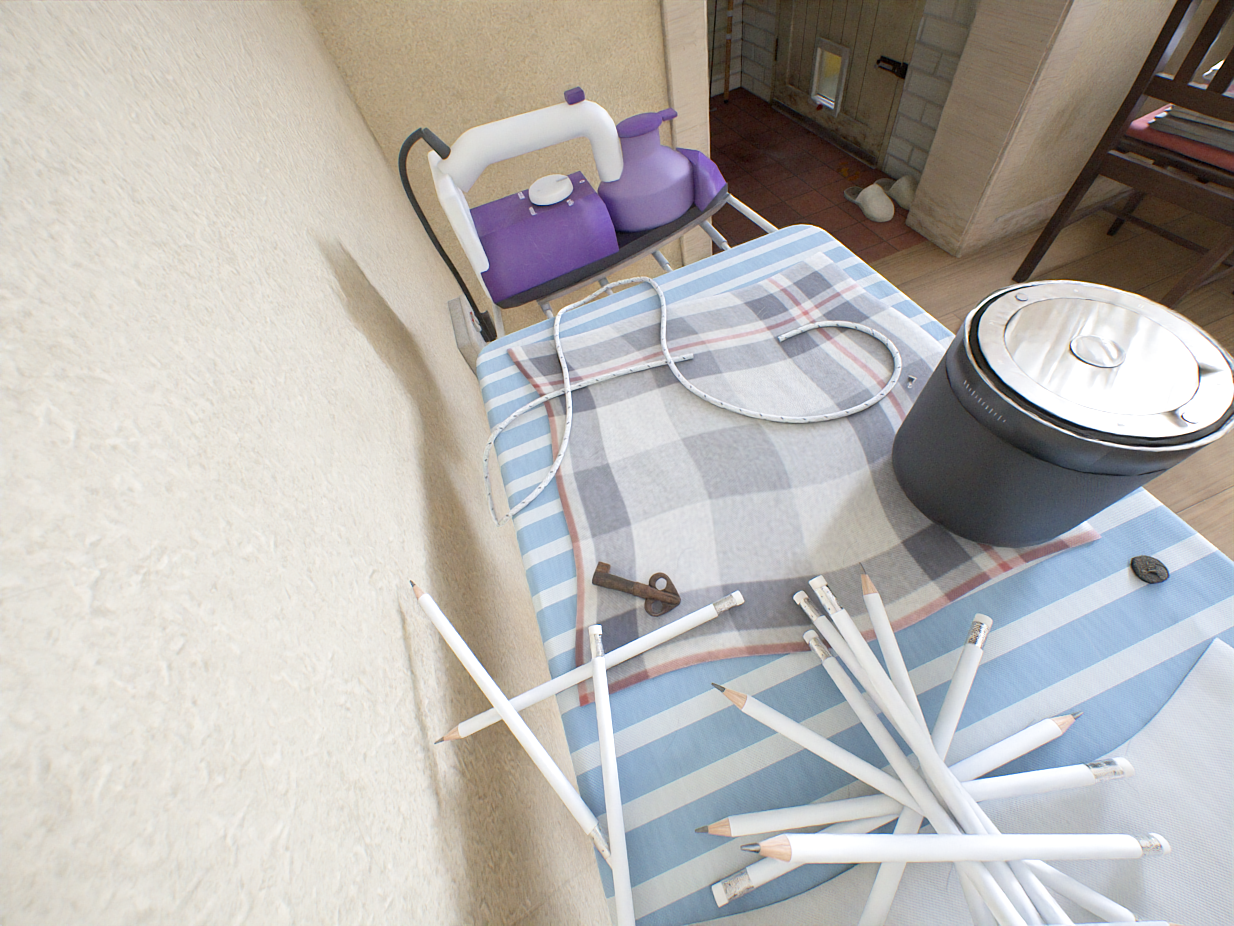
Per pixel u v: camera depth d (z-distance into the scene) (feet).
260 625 0.610
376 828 0.662
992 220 5.048
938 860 0.519
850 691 0.731
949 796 0.589
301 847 0.540
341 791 0.629
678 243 3.977
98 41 0.744
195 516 0.580
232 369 0.752
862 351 1.189
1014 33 3.962
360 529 0.931
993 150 4.505
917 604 0.841
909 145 6.000
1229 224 3.461
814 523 0.960
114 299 0.589
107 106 0.708
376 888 0.619
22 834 0.334
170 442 0.587
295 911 0.503
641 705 0.831
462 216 1.312
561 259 1.511
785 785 0.734
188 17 1.071
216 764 0.486
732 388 1.194
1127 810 0.648
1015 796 0.677
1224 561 0.799
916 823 0.630
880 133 6.344
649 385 1.248
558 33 2.655
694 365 1.260
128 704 0.431
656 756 0.784
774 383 1.180
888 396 1.100
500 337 1.532
